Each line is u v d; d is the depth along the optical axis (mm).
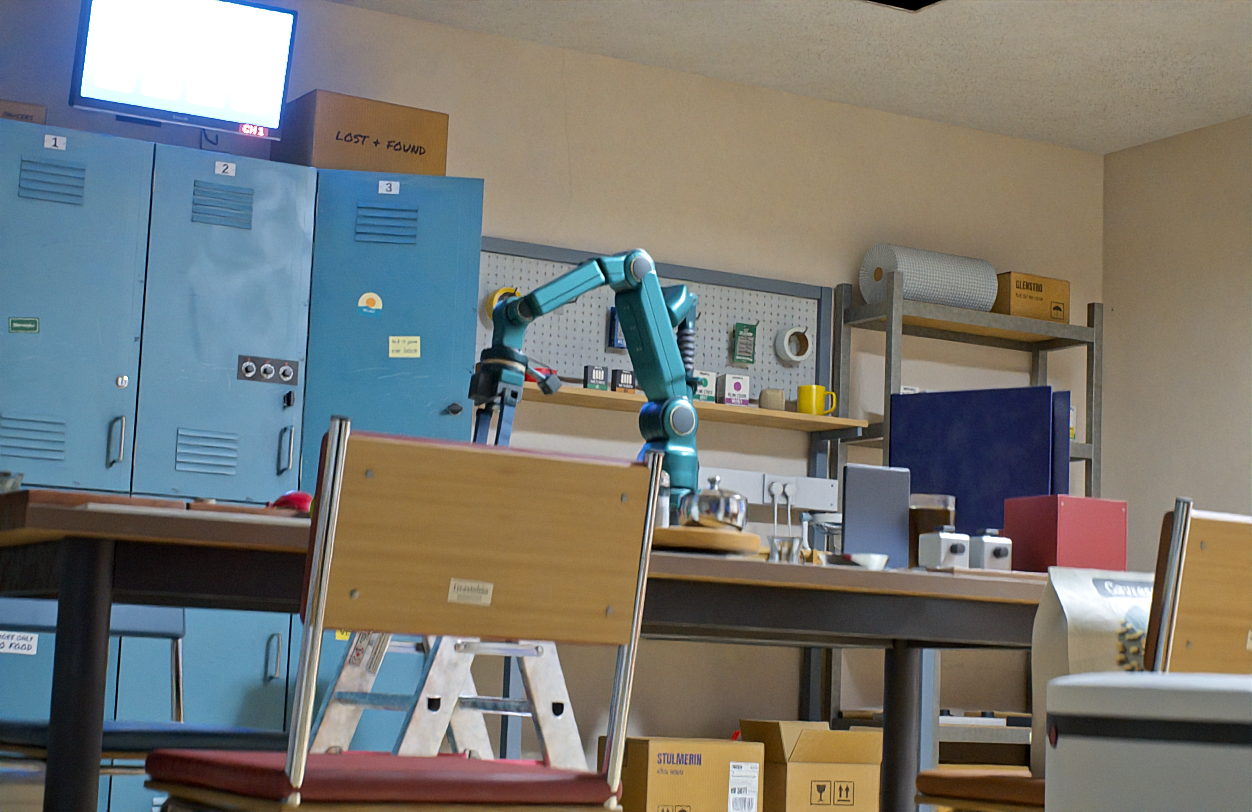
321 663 5345
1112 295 7207
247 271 5345
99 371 5148
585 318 6271
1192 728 1707
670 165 6498
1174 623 2639
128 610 3647
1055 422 3468
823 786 5957
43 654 5025
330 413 5388
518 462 2272
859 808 6002
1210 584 2671
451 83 6176
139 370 5202
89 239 5165
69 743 2474
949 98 6711
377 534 2196
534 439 6199
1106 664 2834
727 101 6615
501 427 3084
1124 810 1732
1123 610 2865
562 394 6006
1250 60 6181
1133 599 2889
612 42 6280
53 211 5130
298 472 5381
